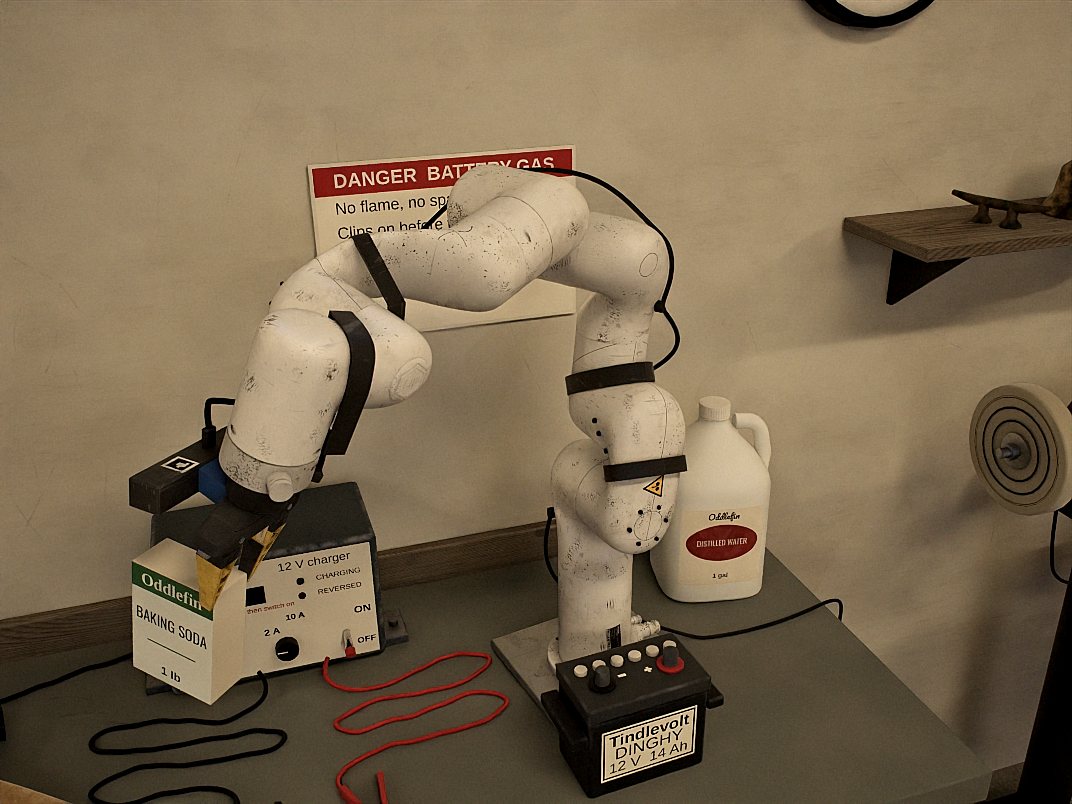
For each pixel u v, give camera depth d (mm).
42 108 1145
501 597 1489
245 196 1252
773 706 1259
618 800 1123
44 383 1264
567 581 1247
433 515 1514
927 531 1854
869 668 1322
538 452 1528
